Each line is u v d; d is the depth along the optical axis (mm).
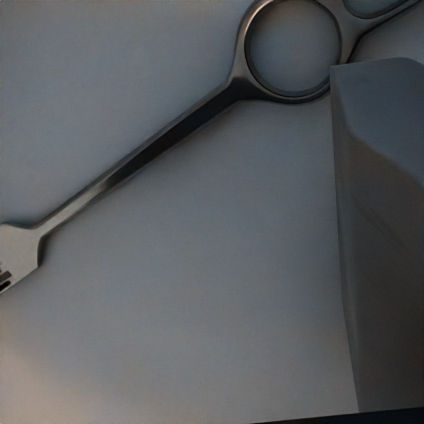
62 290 208
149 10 184
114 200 199
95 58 190
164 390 211
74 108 194
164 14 184
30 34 191
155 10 184
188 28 184
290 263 194
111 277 205
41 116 196
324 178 187
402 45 176
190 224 197
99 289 206
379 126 125
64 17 188
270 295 198
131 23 186
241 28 177
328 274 193
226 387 207
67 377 215
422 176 112
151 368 210
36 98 195
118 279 204
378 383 155
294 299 197
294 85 182
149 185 196
